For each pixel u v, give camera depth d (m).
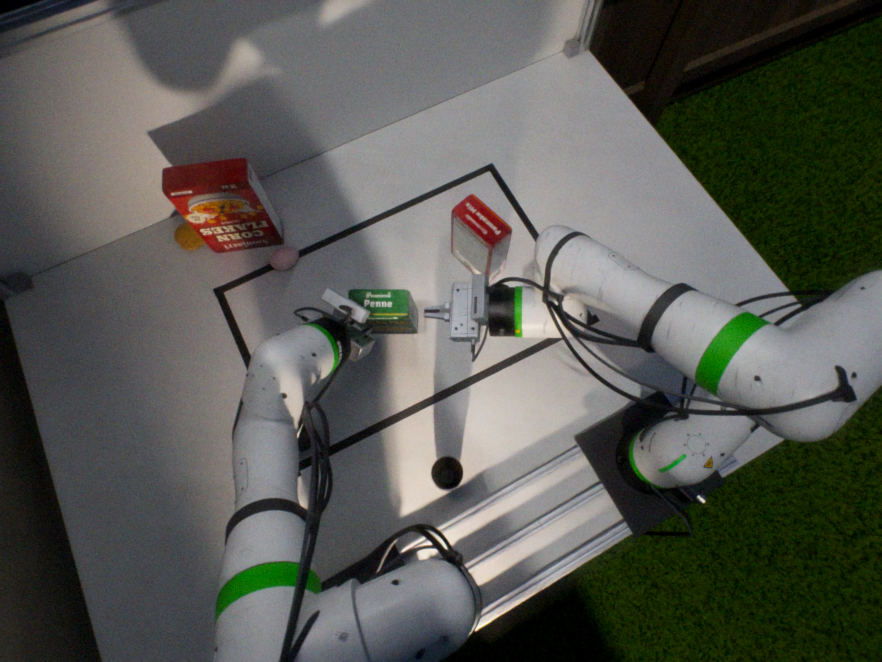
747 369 0.678
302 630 0.549
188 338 1.372
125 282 1.427
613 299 0.847
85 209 1.335
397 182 1.538
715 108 2.741
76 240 1.404
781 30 2.559
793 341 0.672
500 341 1.370
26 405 1.565
